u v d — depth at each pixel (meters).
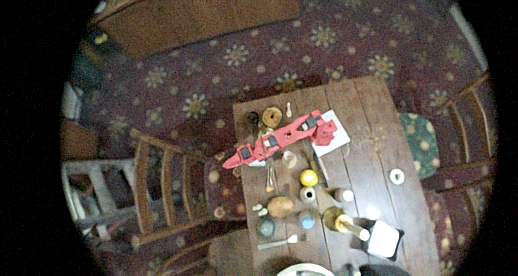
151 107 1.832
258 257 0.739
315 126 0.612
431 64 1.708
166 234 0.692
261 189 0.810
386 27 1.860
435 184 1.422
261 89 1.776
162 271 0.646
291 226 0.761
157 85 1.897
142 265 1.435
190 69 1.910
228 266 0.991
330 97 0.897
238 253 1.006
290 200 0.744
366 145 0.823
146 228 0.623
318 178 0.785
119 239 1.507
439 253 0.908
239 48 1.926
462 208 1.346
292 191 0.798
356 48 1.814
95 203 1.371
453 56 1.715
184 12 1.570
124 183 1.643
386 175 0.782
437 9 1.894
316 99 0.900
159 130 1.754
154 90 1.884
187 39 1.851
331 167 0.810
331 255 0.719
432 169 1.033
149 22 1.562
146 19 1.526
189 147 1.682
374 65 1.749
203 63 1.915
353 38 1.849
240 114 0.912
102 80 2.009
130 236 1.508
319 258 0.720
